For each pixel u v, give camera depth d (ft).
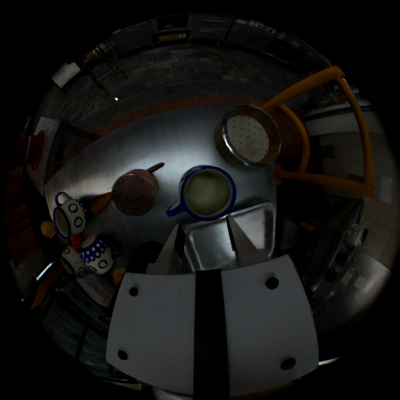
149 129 0.625
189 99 2.587
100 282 0.774
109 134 0.573
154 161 0.701
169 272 0.255
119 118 2.414
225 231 0.919
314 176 1.965
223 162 0.764
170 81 2.221
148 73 1.891
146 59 1.468
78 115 1.779
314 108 2.788
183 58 1.762
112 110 2.225
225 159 0.742
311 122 2.753
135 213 0.597
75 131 0.749
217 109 0.637
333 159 2.739
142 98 2.315
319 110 1.919
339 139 1.922
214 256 0.980
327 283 1.392
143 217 0.800
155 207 0.792
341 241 1.247
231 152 0.575
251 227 0.945
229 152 0.603
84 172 0.612
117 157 0.644
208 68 2.112
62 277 1.260
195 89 2.489
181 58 1.751
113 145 0.610
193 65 1.993
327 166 3.252
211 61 1.941
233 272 0.169
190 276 0.180
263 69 2.070
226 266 1.020
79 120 1.905
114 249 0.842
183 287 0.165
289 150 3.474
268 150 0.691
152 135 0.643
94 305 2.275
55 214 0.410
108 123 2.373
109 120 2.346
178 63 1.870
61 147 2.000
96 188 0.675
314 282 1.924
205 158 0.741
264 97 2.697
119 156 0.645
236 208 0.876
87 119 2.036
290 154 3.529
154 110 2.564
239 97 2.685
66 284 1.504
